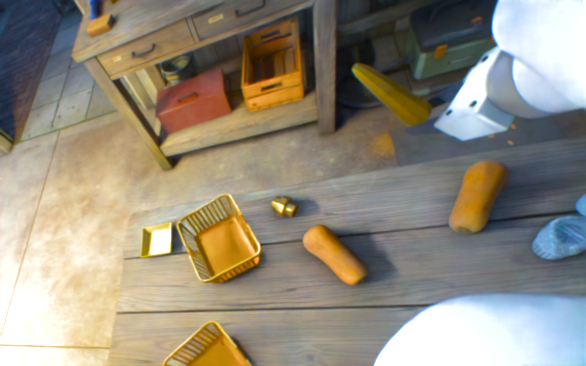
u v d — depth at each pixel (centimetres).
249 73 176.2
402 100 40.7
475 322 14.0
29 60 369.2
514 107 27.2
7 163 295.2
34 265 223.4
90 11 139.1
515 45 19.5
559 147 54.9
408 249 58.0
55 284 207.5
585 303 13.1
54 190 248.9
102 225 211.8
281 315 62.4
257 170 179.1
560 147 54.8
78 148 258.5
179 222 71.8
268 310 64.0
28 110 320.9
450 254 55.1
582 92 16.2
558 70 16.6
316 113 158.1
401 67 168.1
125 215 206.8
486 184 52.6
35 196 256.1
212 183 188.3
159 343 70.6
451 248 55.4
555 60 16.6
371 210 63.5
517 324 13.0
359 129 163.6
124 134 241.3
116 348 74.5
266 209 73.1
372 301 57.1
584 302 13.1
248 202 75.8
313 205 68.8
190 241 78.0
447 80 155.0
